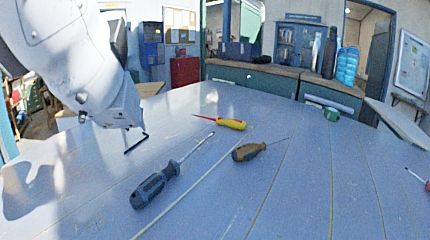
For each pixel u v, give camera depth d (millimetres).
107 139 380
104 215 191
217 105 630
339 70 785
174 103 641
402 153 314
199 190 261
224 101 677
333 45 668
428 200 119
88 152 320
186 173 296
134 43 2133
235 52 1174
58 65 71
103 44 107
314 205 225
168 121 491
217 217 217
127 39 1851
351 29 3495
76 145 338
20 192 142
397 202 174
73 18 62
